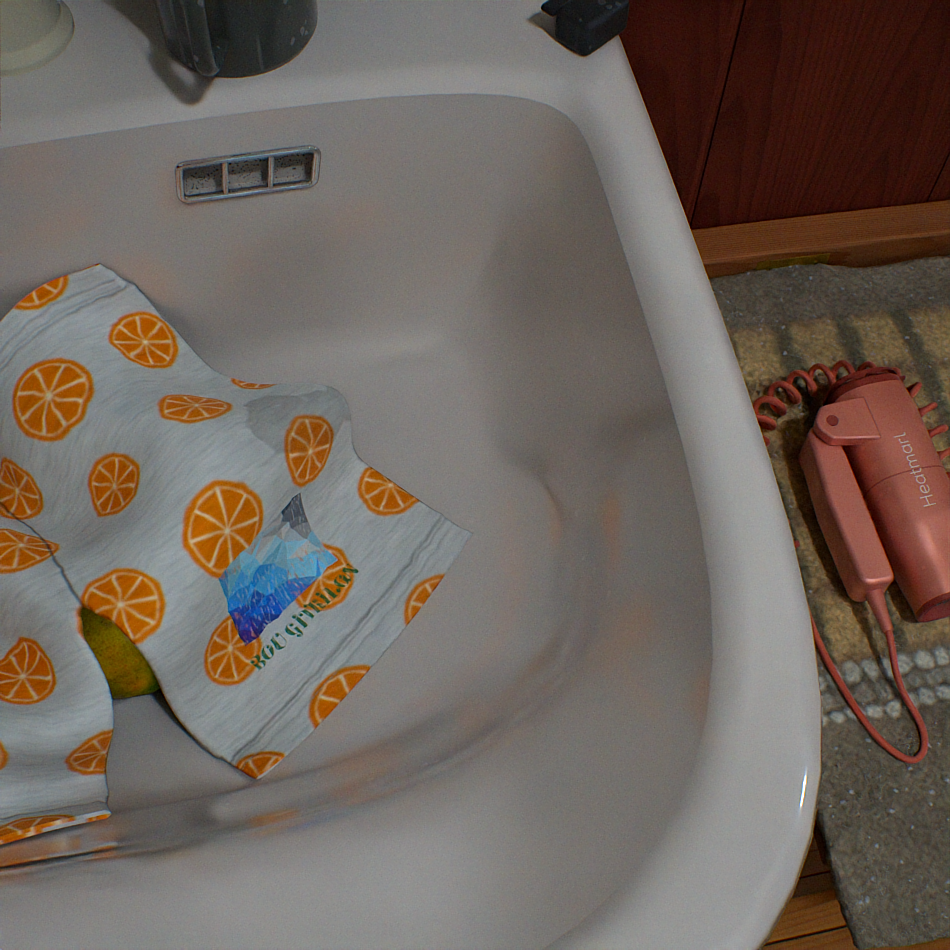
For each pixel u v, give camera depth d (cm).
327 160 59.2
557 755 46.5
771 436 86.7
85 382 60.4
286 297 66.5
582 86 56.1
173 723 59.4
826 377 89.2
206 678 58.2
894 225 94.3
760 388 88.7
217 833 49.0
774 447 86.4
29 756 53.4
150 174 57.9
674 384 48.5
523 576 60.3
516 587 60.4
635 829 41.2
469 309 67.1
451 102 57.2
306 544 62.7
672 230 51.9
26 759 53.6
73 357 61.1
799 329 91.4
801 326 91.5
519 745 47.9
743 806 39.9
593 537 55.1
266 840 46.2
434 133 58.7
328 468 63.8
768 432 86.9
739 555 44.5
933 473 78.9
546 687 52.5
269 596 60.9
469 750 51.1
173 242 61.8
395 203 62.1
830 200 93.9
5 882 45.4
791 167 89.7
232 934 41.8
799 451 86.3
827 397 85.4
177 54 55.7
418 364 68.4
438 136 58.8
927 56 81.7
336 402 62.9
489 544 62.4
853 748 75.6
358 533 63.9
